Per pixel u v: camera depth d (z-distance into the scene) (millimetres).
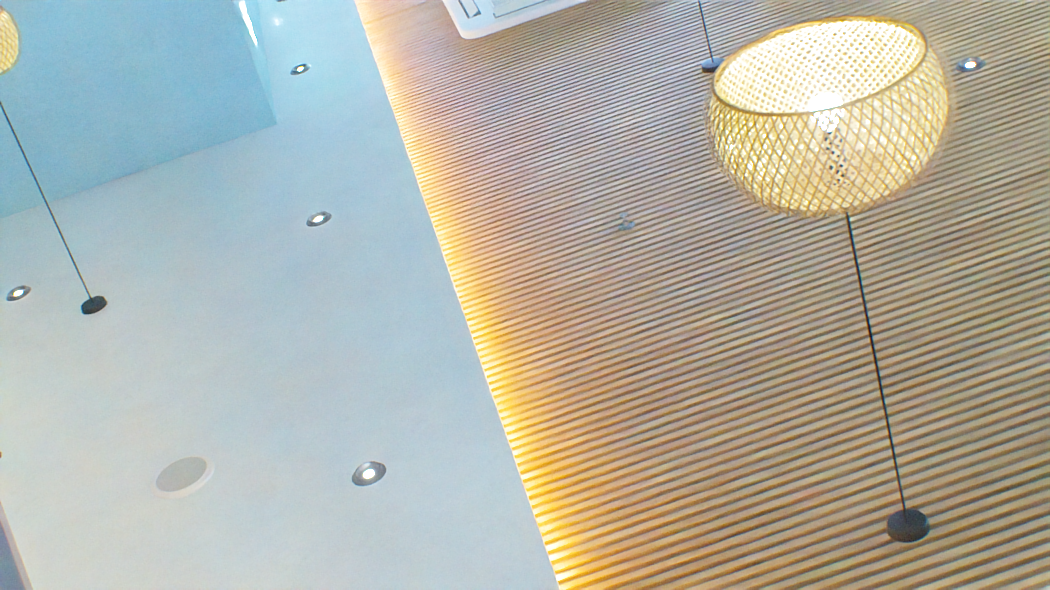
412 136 6480
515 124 6301
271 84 7300
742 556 3770
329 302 5304
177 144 6813
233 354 5189
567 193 5635
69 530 4571
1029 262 4448
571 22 7057
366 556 4060
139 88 6680
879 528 3697
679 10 6806
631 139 5873
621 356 4636
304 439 4621
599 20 6979
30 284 6152
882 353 4277
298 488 4414
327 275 5478
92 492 4712
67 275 6123
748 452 4088
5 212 6828
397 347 4919
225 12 6594
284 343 5152
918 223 4784
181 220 6257
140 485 4667
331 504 4302
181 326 5470
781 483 3945
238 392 4967
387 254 5482
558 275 5156
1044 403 3912
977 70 5525
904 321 4373
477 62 6975
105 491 4696
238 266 5747
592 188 5622
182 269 5864
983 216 4712
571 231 5383
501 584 3811
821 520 3778
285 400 4842
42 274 6201
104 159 6793
